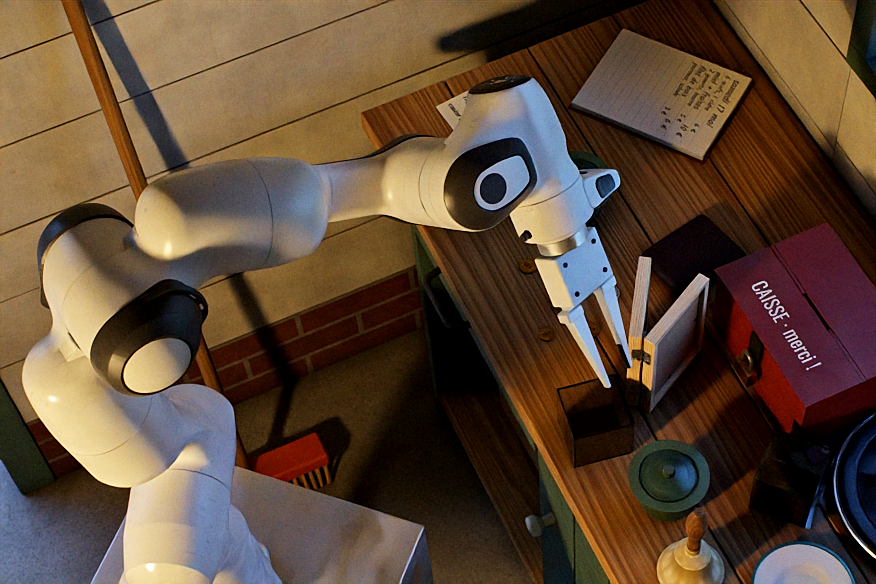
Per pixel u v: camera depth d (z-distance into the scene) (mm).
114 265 1610
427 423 3258
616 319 1948
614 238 2370
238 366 3209
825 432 2161
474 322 2315
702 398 2225
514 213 1854
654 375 2146
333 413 3284
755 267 2179
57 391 1651
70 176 2615
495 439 3120
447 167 1763
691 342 2234
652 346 2084
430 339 3024
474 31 2745
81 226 1654
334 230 3004
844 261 2175
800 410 2095
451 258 2372
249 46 2557
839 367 2092
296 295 3108
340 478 3208
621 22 2582
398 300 3262
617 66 2521
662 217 2384
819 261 2177
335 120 2771
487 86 1803
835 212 2368
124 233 1654
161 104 2575
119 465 1740
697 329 2217
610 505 2152
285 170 1653
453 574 3087
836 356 2101
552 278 1883
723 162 2428
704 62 2513
